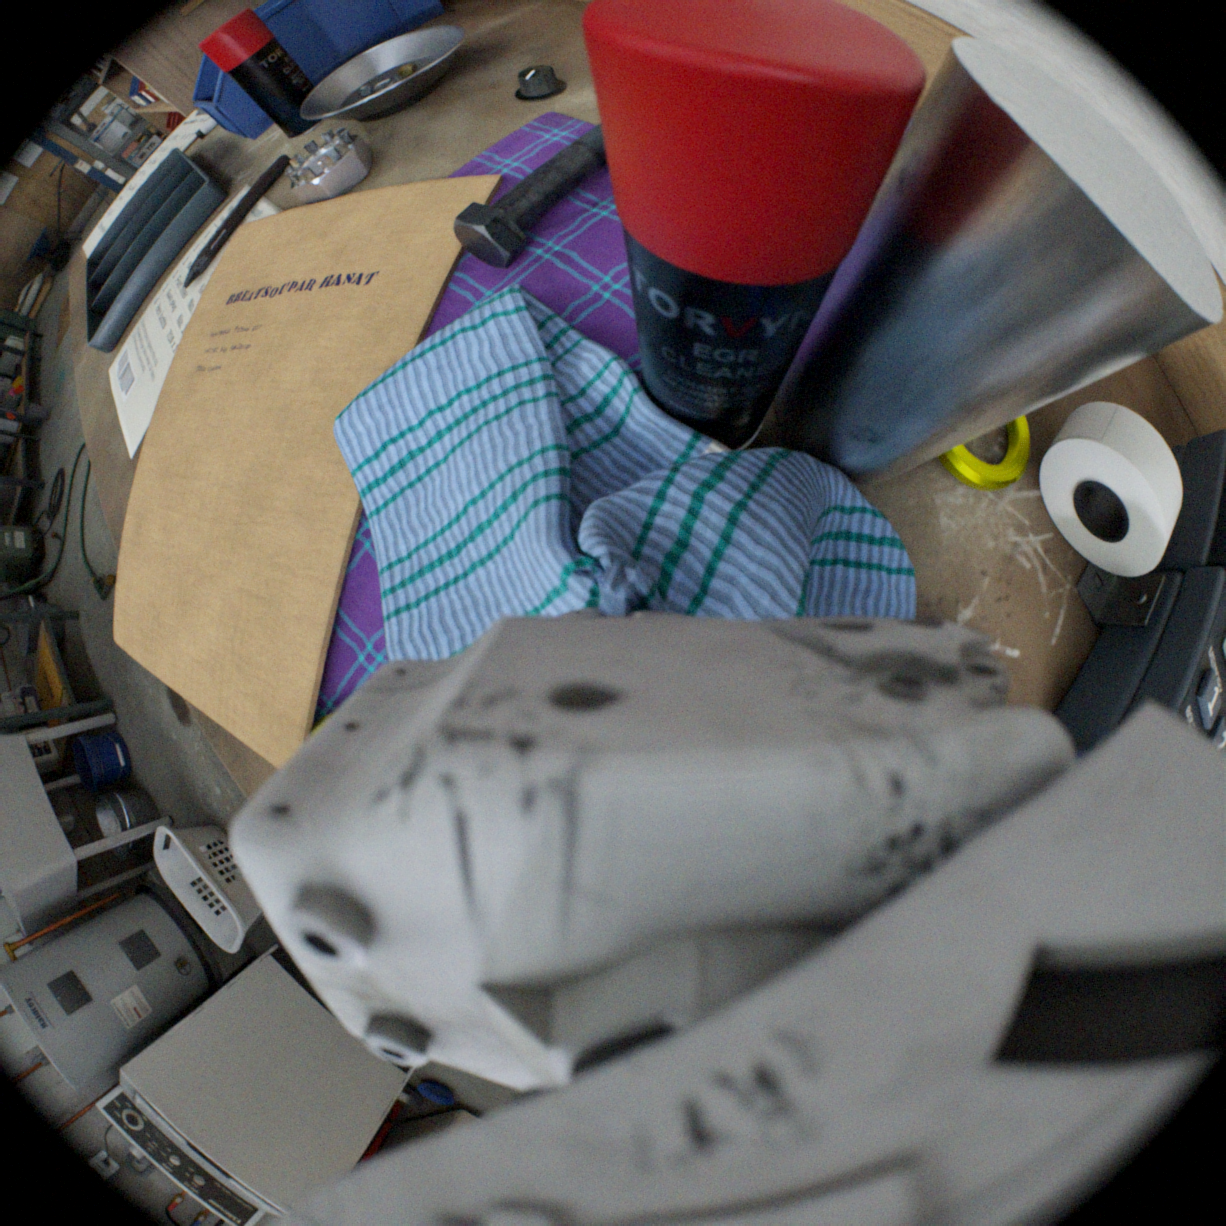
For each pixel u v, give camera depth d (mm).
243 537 188
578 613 105
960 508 158
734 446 158
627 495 128
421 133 180
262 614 186
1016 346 53
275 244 187
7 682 1079
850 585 160
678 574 120
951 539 159
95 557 1339
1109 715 114
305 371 182
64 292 1565
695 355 95
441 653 154
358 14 130
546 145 171
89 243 239
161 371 205
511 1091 1171
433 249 174
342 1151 658
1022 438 144
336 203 181
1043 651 154
